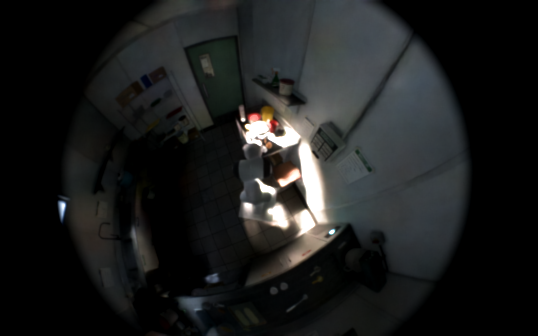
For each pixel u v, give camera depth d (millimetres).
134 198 859
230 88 1888
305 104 833
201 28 548
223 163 2131
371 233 559
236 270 1126
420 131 146
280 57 703
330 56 358
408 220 263
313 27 265
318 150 837
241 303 504
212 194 1846
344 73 368
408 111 169
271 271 771
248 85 1804
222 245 1469
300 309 476
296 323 370
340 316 268
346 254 620
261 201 764
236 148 2299
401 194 316
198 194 1831
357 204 703
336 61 354
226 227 1607
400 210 325
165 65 766
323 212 1297
